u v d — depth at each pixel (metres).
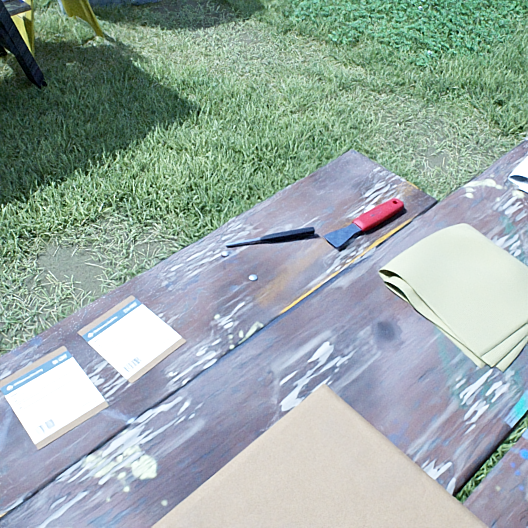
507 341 0.631
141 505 0.510
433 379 0.601
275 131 2.175
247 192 1.870
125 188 1.943
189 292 1.129
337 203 1.252
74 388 0.940
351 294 0.674
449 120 2.278
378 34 2.640
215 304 1.062
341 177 1.311
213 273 1.112
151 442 0.549
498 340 0.631
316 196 1.266
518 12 2.851
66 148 2.063
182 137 2.089
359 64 2.531
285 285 1.096
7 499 0.822
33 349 0.989
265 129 2.186
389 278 0.679
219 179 1.966
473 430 0.564
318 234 1.188
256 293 1.081
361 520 0.506
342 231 1.181
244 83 2.370
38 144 2.116
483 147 2.167
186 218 1.845
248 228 1.195
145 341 1.004
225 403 0.578
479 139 2.199
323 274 1.116
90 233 1.820
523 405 0.584
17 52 2.203
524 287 0.676
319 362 0.612
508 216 0.769
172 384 0.994
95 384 0.947
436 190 1.997
